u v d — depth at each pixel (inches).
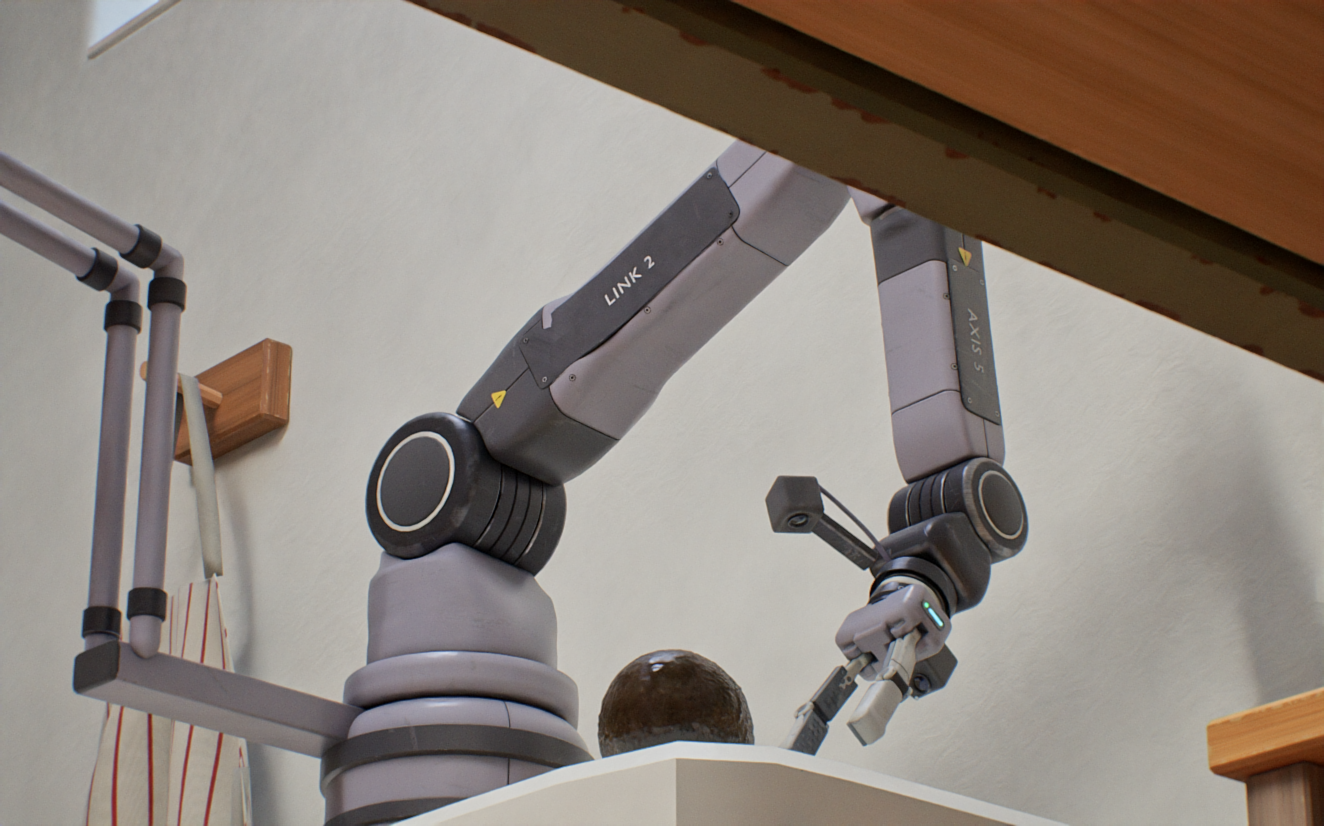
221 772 110.85
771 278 82.21
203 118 127.64
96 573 79.12
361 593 111.42
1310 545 81.57
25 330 133.90
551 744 80.26
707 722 59.91
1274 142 19.49
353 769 80.35
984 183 19.63
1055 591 87.59
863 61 18.82
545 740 80.18
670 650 60.83
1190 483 85.03
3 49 141.94
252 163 124.03
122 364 81.18
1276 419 83.44
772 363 98.62
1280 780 59.32
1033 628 87.83
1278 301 21.06
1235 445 84.23
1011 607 88.64
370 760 79.94
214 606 113.30
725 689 60.37
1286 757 59.02
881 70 18.90
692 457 100.26
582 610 102.31
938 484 74.59
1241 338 21.57
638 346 82.21
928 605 71.28
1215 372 85.38
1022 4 18.07
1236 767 59.61
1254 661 81.93
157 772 113.55
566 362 82.47
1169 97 19.00
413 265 114.22
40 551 128.32
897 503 75.20
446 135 114.79
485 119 113.26
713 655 97.17
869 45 18.49
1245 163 19.73
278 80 124.19
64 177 134.81
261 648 115.07
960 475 74.26
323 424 115.83
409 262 114.45
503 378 83.73
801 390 97.32
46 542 128.16
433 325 112.37
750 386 99.10
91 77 135.32
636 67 18.40
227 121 126.21
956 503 73.99
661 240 82.03
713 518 98.79
